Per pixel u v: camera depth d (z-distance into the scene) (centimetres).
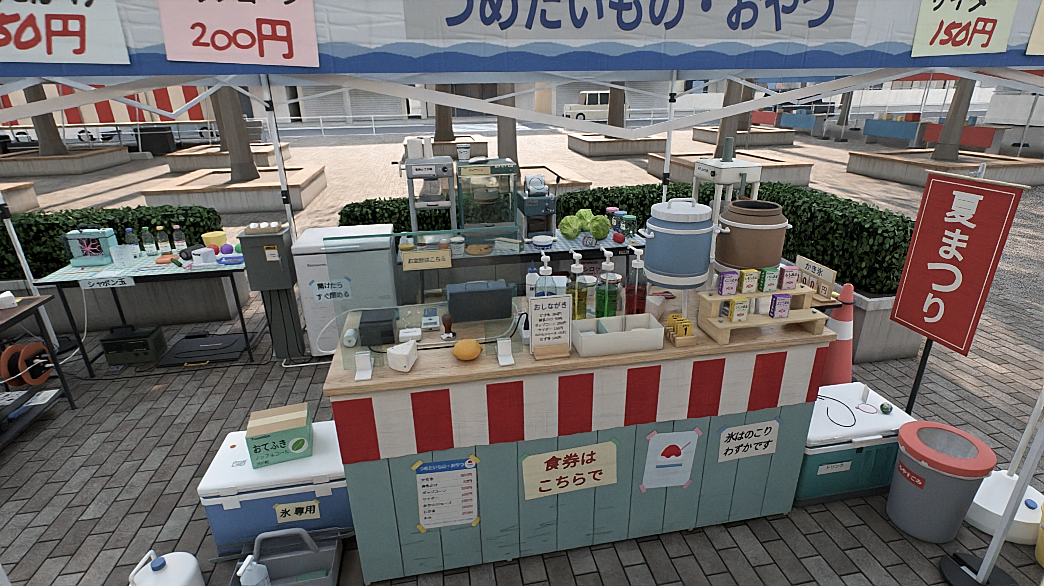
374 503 183.5
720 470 208.8
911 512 213.4
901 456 215.0
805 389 201.3
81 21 82.8
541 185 383.9
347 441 172.0
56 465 265.4
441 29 92.7
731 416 199.5
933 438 222.2
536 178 382.8
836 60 108.2
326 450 215.4
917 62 111.7
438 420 175.6
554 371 175.6
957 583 193.1
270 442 204.1
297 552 212.7
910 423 221.0
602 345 177.7
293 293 357.6
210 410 309.1
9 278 395.7
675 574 201.2
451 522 192.8
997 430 280.7
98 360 368.8
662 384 187.6
